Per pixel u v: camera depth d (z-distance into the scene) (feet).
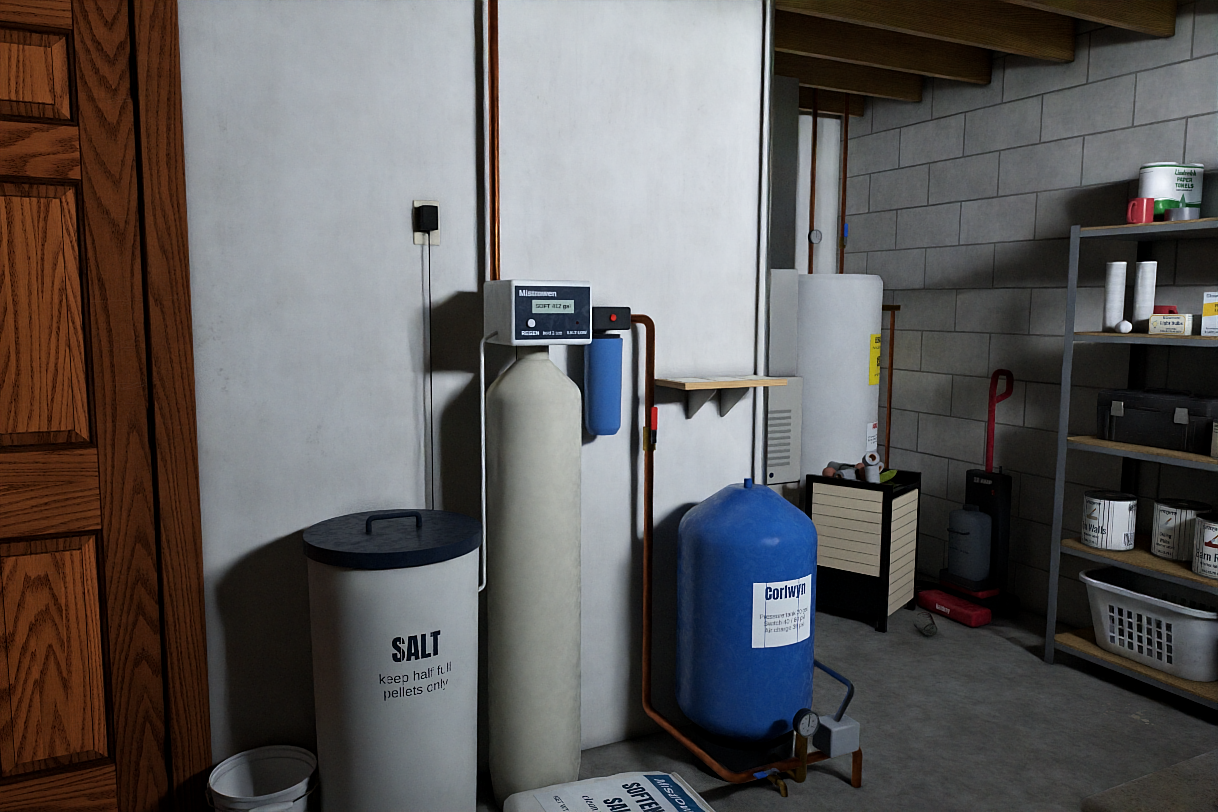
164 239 6.714
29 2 6.244
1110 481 11.760
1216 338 9.173
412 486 7.824
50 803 6.806
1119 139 11.444
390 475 7.727
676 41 8.547
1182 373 10.871
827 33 11.728
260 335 7.140
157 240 6.694
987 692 10.244
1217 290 10.471
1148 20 10.526
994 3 11.201
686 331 8.924
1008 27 11.351
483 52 7.719
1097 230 10.267
